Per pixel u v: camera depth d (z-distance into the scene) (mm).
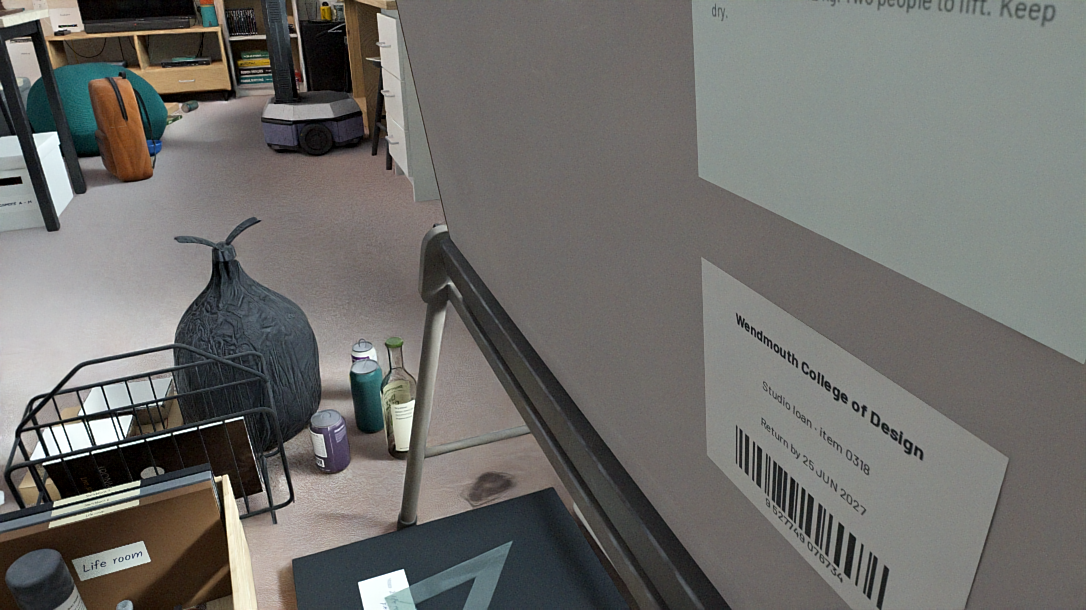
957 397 176
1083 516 150
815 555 267
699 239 279
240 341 1229
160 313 1873
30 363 1629
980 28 139
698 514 371
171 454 1039
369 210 2665
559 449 596
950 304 170
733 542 339
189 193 2868
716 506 345
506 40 428
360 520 1179
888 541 221
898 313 188
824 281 213
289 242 2357
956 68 147
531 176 467
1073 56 123
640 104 291
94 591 918
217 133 3907
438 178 814
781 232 227
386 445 1365
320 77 4975
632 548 461
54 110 2704
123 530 901
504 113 480
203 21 4599
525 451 1352
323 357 1670
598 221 377
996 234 151
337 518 1182
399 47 2493
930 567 205
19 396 1501
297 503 1215
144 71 4534
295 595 1033
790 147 208
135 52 4871
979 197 152
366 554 1078
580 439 506
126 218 2584
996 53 137
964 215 157
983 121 145
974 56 142
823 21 179
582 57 330
